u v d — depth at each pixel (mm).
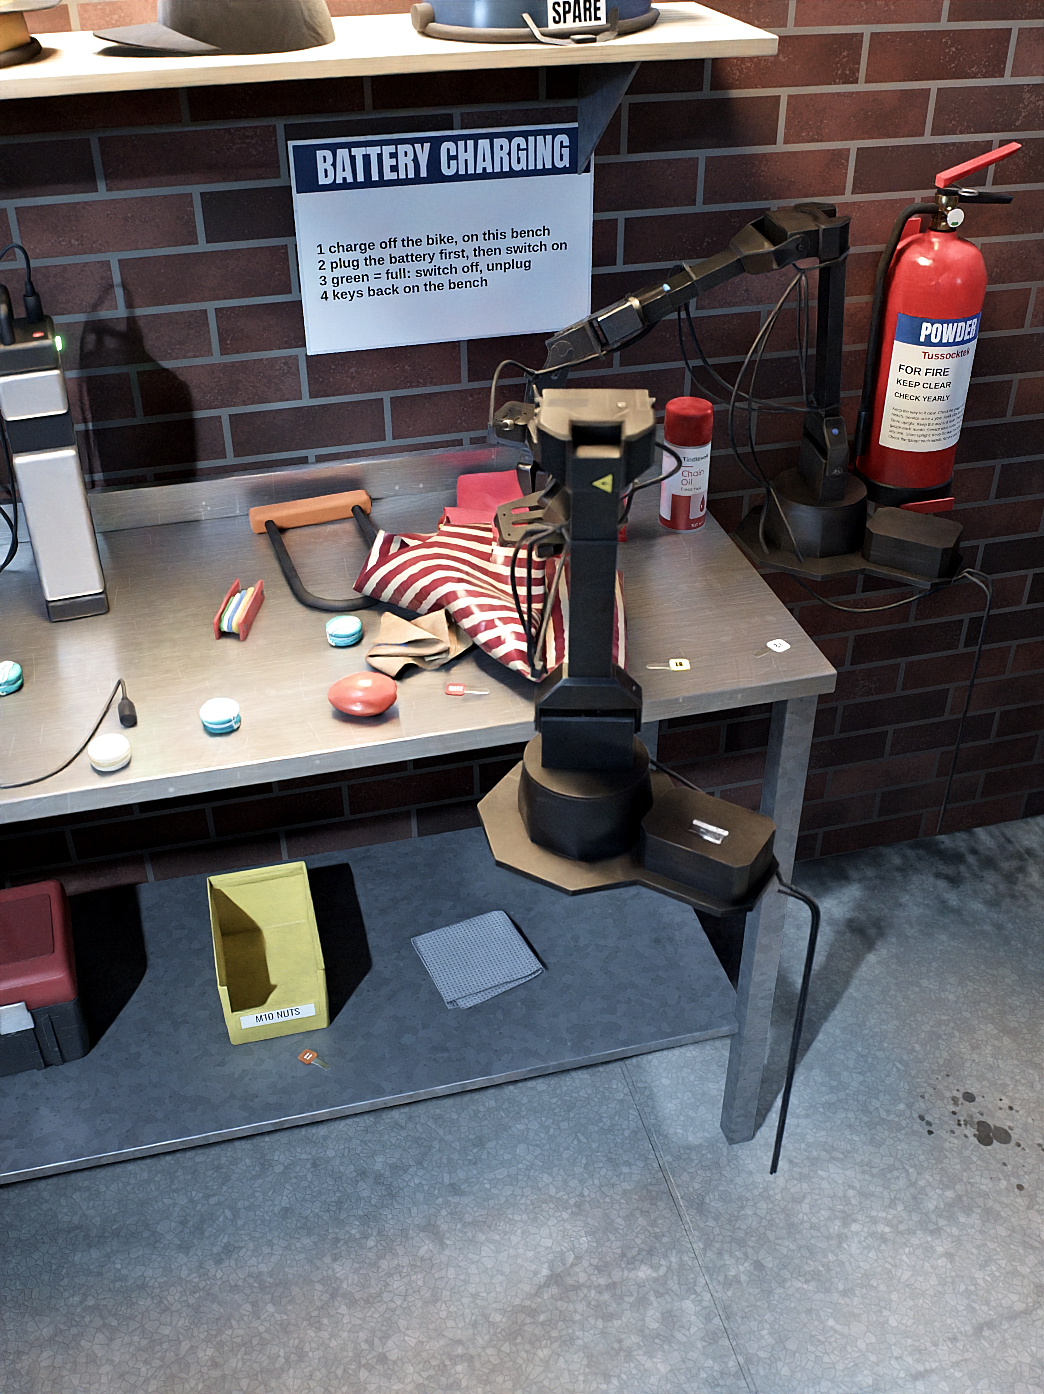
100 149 1636
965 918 2527
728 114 1808
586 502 1126
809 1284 1921
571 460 1098
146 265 1727
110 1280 1927
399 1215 2017
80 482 1607
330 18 1476
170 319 1772
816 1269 1941
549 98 1738
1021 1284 1916
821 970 2422
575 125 1760
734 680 1585
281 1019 1943
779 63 1787
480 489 1939
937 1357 1829
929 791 2641
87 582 1677
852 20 1778
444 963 2071
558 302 1889
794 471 1853
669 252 1896
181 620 1698
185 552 1842
